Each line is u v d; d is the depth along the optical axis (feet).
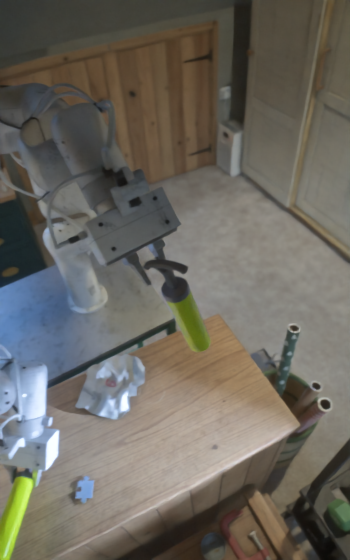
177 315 1.865
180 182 10.442
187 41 8.258
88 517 2.510
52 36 6.884
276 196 9.154
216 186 10.175
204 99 9.405
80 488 2.642
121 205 1.563
